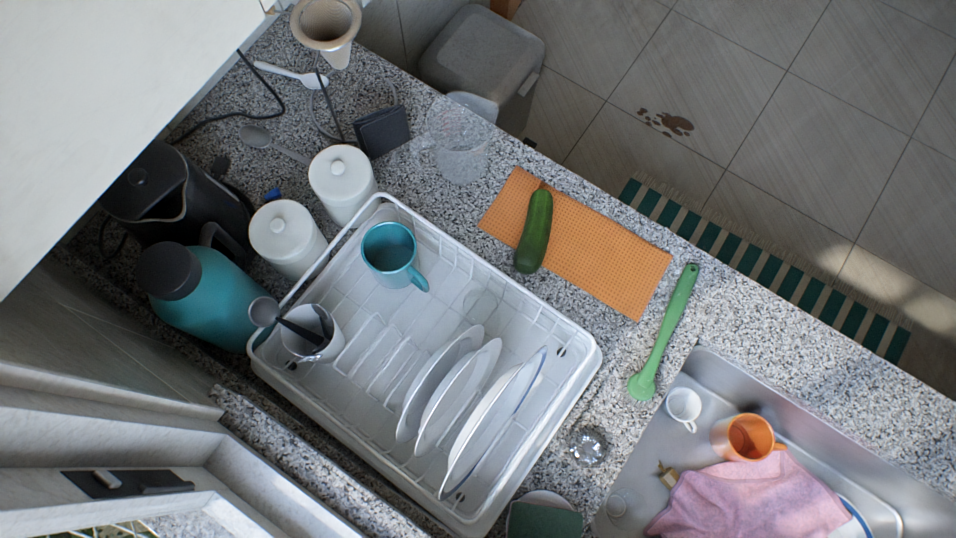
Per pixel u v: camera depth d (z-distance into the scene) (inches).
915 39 86.00
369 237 35.76
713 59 84.95
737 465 43.28
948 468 36.22
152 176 31.90
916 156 80.71
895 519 43.12
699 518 41.74
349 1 35.19
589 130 81.71
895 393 37.48
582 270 39.59
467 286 39.27
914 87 83.75
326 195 36.24
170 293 28.20
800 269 76.15
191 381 28.96
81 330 23.43
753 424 43.09
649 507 43.31
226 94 43.41
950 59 85.05
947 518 38.66
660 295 39.23
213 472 26.00
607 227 40.42
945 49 85.52
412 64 68.71
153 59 16.12
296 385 34.54
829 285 75.56
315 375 37.60
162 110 17.38
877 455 37.59
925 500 38.94
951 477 36.07
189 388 27.02
